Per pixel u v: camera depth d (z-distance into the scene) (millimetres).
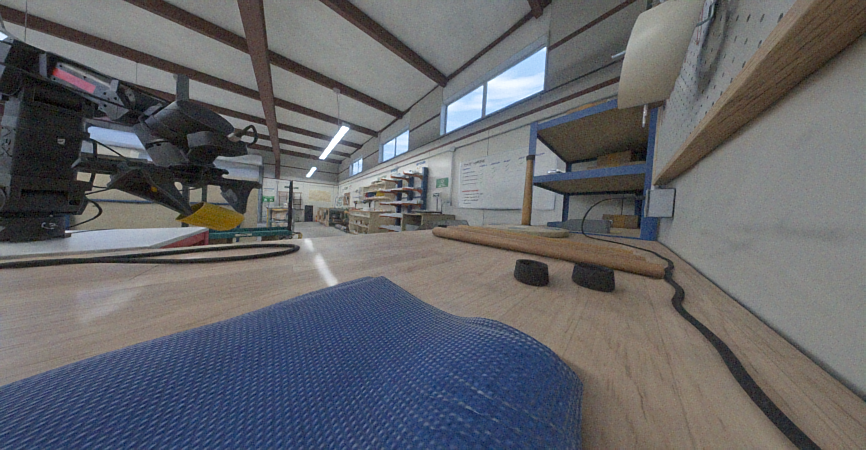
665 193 459
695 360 97
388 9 1882
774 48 105
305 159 7829
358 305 125
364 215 3876
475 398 60
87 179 1418
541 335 113
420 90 3164
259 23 1719
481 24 2005
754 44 131
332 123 4266
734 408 73
